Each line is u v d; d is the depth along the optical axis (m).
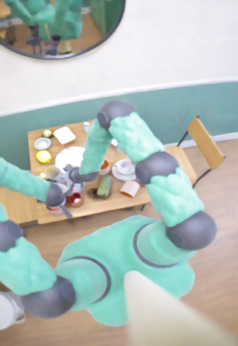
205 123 1.859
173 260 0.540
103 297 0.573
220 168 2.095
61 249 1.753
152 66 1.153
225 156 1.214
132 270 0.619
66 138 1.365
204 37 1.013
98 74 1.135
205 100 1.544
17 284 0.391
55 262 1.701
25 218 1.430
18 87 1.089
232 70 1.284
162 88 1.335
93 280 0.520
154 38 0.978
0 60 0.909
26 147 1.631
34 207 1.467
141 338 0.103
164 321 0.108
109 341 1.401
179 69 1.209
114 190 1.221
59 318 1.486
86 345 1.385
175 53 1.090
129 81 1.231
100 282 0.547
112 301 0.575
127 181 1.172
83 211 1.165
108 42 0.956
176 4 0.817
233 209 1.894
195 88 1.397
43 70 1.028
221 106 1.656
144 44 1.003
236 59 1.195
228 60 1.195
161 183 0.492
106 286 0.575
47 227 1.843
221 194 1.965
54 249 1.753
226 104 1.641
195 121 1.383
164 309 0.133
